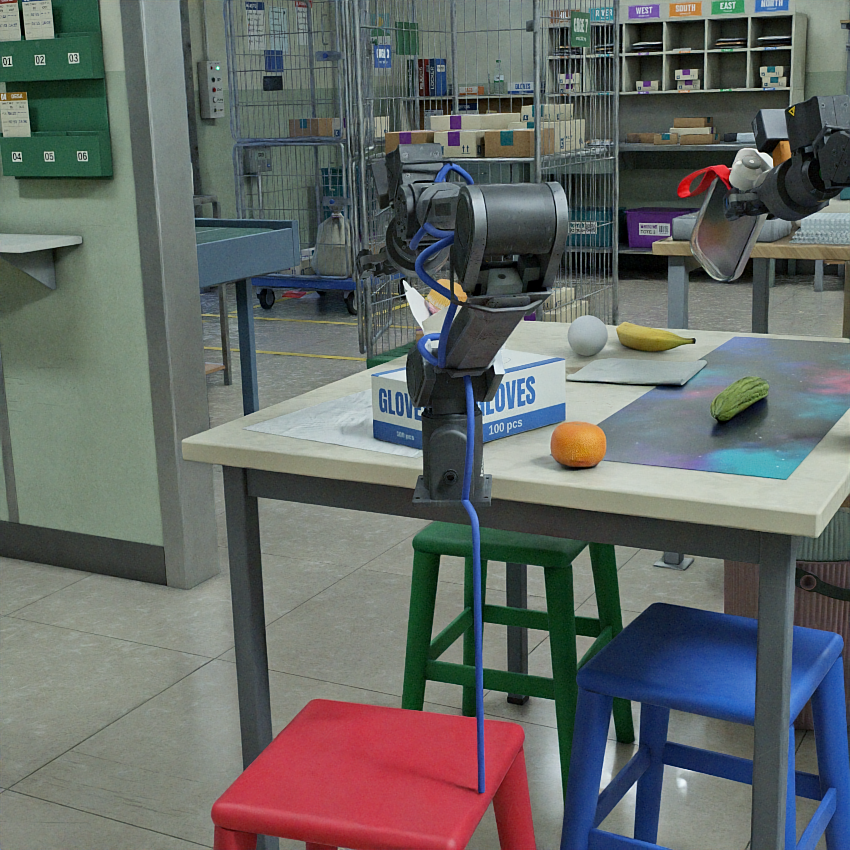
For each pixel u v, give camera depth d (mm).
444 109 9117
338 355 6100
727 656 1670
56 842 2130
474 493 1371
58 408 3285
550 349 2157
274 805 1349
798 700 1558
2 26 3044
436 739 1477
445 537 2152
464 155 4705
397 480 1514
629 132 8551
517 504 1497
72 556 3374
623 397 1805
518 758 1497
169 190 3024
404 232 1374
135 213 3036
